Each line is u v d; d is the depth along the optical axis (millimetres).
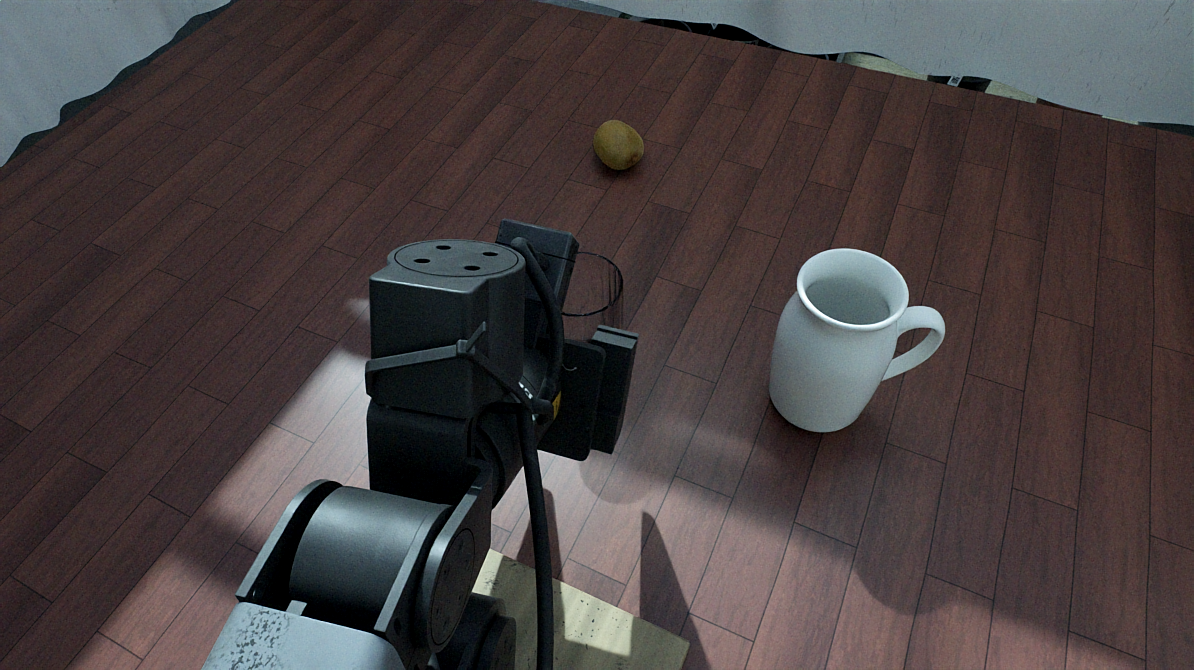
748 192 755
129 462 592
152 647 501
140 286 714
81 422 618
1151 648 470
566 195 765
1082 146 775
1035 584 499
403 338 297
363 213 763
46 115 876
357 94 897
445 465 314
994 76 851
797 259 694
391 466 321
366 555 258
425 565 258
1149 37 733
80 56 897
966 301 653
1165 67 748
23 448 605
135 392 635
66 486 581
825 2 853
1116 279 661
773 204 742
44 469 592
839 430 579
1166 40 729
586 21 977
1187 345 613
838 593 502
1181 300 643
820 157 783
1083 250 684
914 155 779
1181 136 778
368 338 660
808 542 525
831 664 474
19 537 556
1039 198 730
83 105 1957
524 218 747
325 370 640
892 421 582
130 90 929
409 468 319
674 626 494
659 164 789
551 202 760
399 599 245
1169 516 523
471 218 750
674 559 522
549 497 556
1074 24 760
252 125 869
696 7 946
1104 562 505
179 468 586
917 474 553
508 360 325
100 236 761
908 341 629
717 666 477
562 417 429
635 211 745
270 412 616
